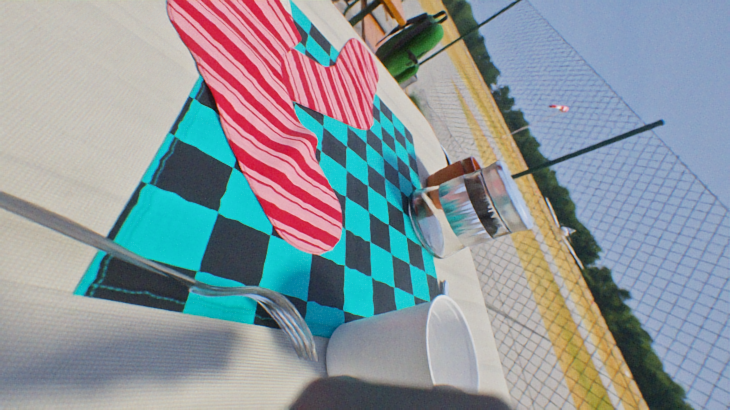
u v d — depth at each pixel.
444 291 0.392
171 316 0.140
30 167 0.122
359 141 0.385
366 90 0.479
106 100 0.156
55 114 0.136
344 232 0.277
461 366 0.196
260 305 0.178
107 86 0.159
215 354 0.149
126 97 0.165
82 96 0.148
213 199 0.182
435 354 0.208
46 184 0.124
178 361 0.135
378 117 0.480
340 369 0.189
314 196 0.259
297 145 0.253
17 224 0.112
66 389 0.105
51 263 0.115
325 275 0.233
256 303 0.177
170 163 0.169
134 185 0.150
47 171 0.125
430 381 0.148
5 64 0.128
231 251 0.177
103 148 0.146
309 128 0.302
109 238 0.133
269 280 0.190
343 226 0.280
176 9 0.219
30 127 0.127
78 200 0.130
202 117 0.200
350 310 0.240
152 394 0.123
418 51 1.497
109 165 0.145
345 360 0.187
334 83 0.391
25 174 0.120
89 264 0.124
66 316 0.113
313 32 0.409
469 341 0.201
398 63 1.542
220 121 0.212
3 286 0.104
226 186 0.193
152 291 0.137
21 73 0.132
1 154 0.116
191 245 0.160
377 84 0.550
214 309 0.156
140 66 0.180
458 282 0.459
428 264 0.400
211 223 0.174
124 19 0.184
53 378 0.104
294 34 0.334
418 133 0.643
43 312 0.109
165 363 0.131
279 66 0.296
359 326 0.199
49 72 0.140
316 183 0.269
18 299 0.105
